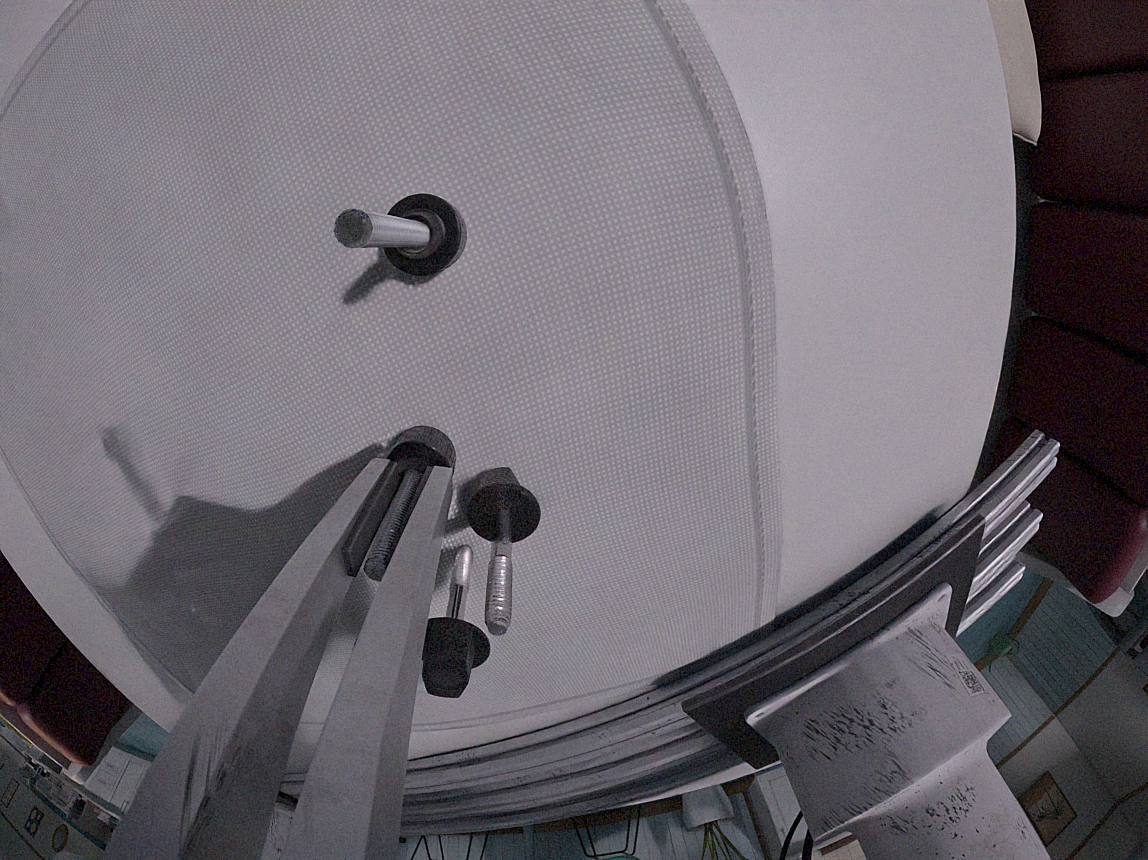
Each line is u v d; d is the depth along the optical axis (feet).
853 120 0.283
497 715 0.635
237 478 0.393
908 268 0.353
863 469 0.467
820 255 0.345
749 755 0.689
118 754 6.760
